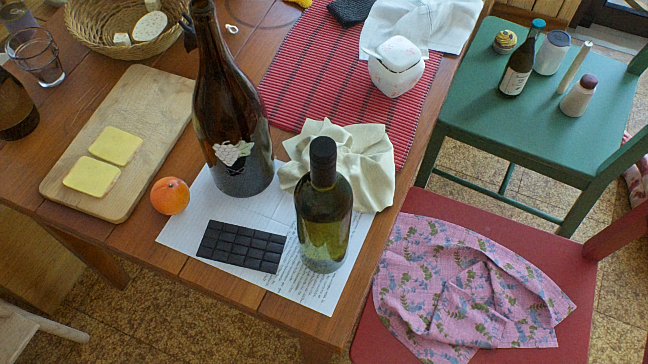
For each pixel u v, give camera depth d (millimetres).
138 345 1449
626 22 2031
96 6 1028
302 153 840
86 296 1521
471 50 1407
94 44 919
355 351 1000
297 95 944
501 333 1013
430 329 1000
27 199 835
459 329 1014
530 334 1016
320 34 1023
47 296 1440
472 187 1475
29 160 873
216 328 1473
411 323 1014
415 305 1045
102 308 1503
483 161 1763
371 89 951
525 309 1040
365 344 1007
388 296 1050
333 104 933
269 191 843
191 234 803
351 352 999
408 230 1130
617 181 1723
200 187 846
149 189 845
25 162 871
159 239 799
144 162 853
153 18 1011
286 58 989
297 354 1437
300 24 1036
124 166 847
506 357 994
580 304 1048
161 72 953
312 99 939
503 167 1751
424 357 993
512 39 1365
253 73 974
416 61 888
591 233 1626
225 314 1494
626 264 1574
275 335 1464
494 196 1460
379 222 815
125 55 944
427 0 1052
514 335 1015
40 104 935
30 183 850
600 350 1443
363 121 914
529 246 1112
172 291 1529
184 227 809
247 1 1075
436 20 999
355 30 1029
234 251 781
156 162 853
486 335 1001
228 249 783
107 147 860
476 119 1287
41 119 918
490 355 996
